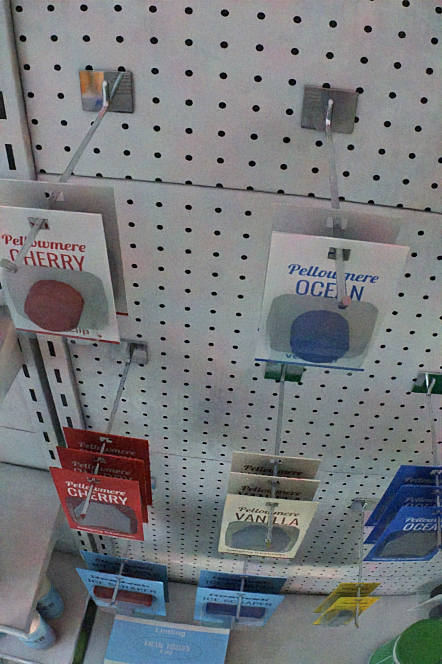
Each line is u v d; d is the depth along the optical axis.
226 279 0.578
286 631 1.106
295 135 0.462
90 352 0.692
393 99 0.422
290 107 0.446
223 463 0.812
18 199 0.382
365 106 0.432
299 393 0.678
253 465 0.587
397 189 0.475
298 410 0.700
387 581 1.079
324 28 0.397
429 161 0.451
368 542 0.629
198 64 0.436
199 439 0.779
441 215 0.483
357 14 0.384
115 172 0.517
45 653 1.018
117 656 1.007
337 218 0.350
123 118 0.480
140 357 0.677
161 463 0.841
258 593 0.743
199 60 0.434
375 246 0.319
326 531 0.924
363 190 0.483
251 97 0.447
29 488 0.899
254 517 0.565
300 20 0.397
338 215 0.345
